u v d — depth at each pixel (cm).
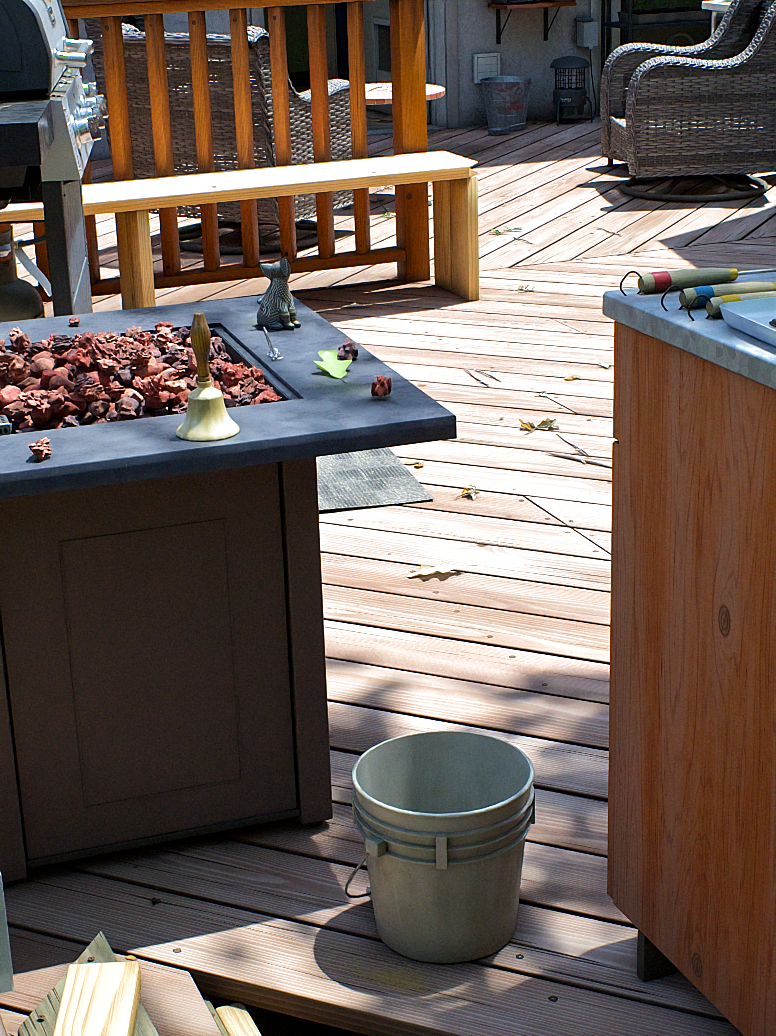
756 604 194.3
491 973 237.3
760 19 782.4
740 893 207.2
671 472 206.9
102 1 554.4
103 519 248.0
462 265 595.5
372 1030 231.0
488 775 250.4
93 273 581.7
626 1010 228.9
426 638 339.7
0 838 257.0
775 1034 204.7
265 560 257.8
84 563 249.1
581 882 257.8
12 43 371.6
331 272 642.9
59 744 256.4
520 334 552.4
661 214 727.2
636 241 678.3
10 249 447.0
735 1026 213.2
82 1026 216.3
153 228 731.2
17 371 261.8
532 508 405.7
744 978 209.4
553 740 300.1
